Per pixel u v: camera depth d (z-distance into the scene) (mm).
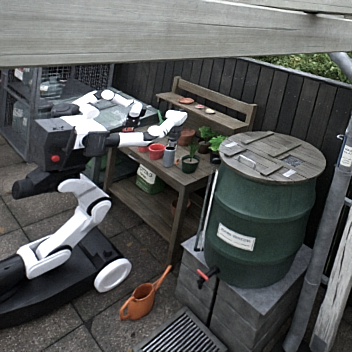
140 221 2469
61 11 249
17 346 1527
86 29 267
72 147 1608
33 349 1524
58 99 3199
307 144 1893
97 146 1570
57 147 1586
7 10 222
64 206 2522
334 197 1481
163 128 1860
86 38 269
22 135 3283
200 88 2593
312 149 1832
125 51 300
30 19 234
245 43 431
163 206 2386
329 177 2026
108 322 1693
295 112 2181
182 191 1942
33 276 1681
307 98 2114
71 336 1601
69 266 1842
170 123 1924
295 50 538
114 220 2443
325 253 1532
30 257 1711
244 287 1582
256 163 1576
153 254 2175
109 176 2501
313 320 1857
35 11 235
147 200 2430
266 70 2315
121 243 2230
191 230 2177
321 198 2062
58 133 1570
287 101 2210
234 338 1592
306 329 1798
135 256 2136
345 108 1955
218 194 1604
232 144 1750
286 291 1702
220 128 2462
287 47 516
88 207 1862
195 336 1637
